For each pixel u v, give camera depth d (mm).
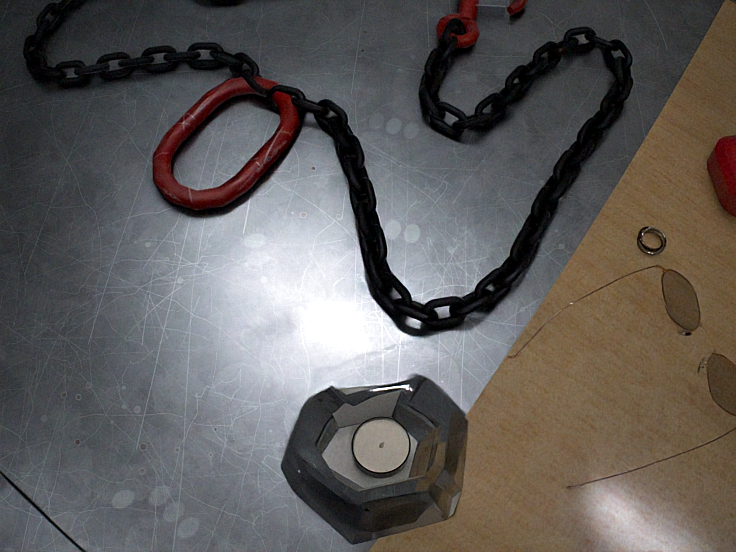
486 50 741
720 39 755
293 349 607
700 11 774
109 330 614
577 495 554
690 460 563
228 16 763
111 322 617
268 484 561
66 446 571
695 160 685
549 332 611
